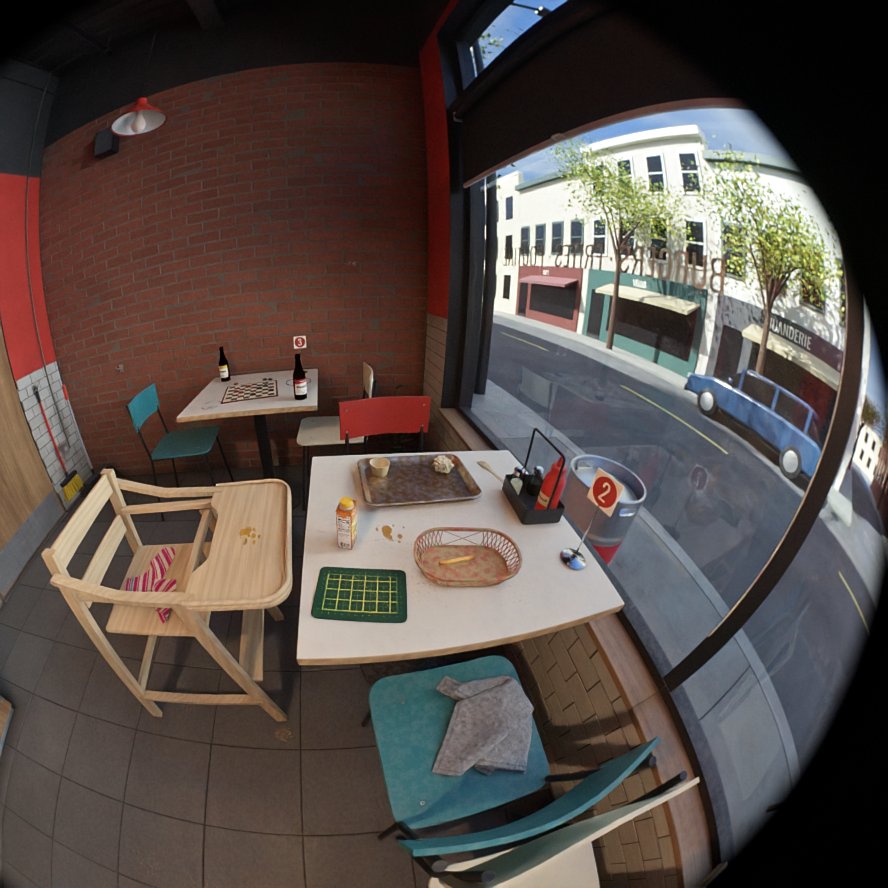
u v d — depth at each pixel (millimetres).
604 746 493
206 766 787
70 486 2023
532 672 933
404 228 1660
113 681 1008
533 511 748
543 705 827
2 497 1326
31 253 1251
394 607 593
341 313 1944
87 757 679
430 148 1292
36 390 1640
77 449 2172
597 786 234
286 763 834
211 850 507
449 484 939
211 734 900
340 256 1746
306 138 1285
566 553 666
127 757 740
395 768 525
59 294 1566
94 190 1209
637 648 561
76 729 764
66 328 1717
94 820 456
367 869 495
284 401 1569
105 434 2219
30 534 1564
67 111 667
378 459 1003
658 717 386
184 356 1989
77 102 649
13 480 1438
